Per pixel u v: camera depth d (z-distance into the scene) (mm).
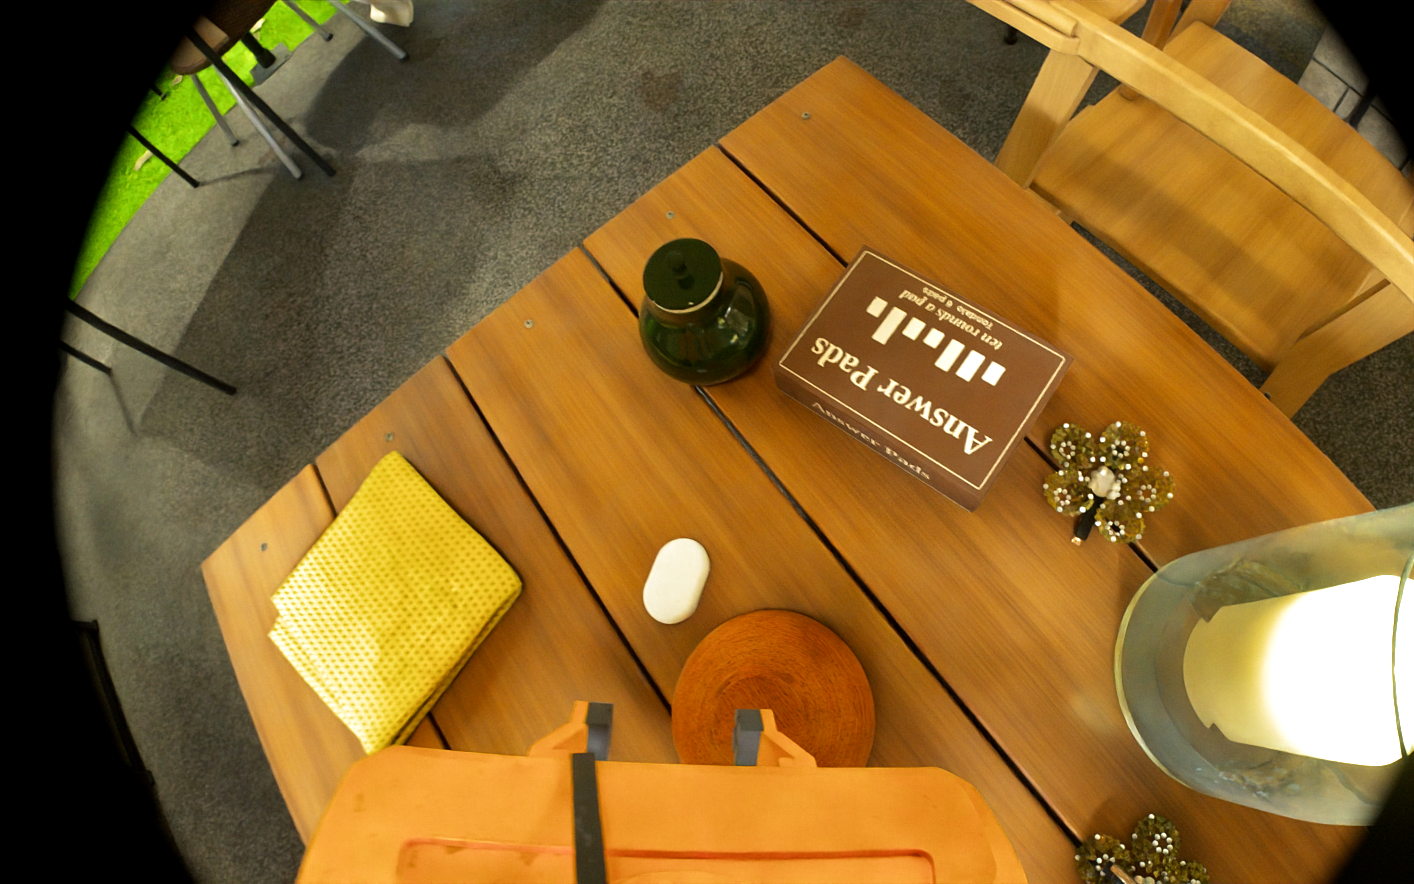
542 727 380
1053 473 377
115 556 1409
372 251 1542
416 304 1457
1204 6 665
